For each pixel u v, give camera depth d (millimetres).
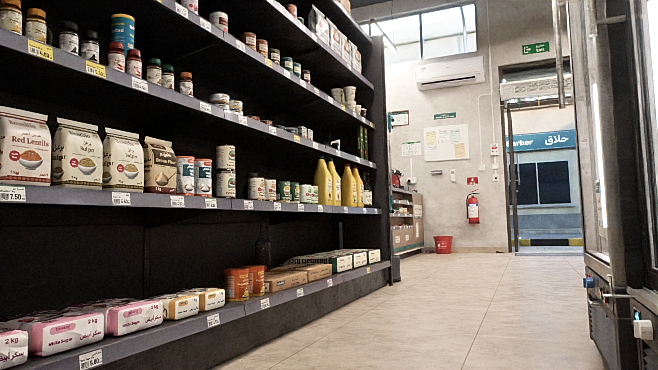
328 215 3711
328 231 3693
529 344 1809
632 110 1090
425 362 1611
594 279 1487
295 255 3151
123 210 1831
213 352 1606
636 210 1091
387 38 6985
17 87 1394
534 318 2277
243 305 1730
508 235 6836
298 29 2541
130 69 1466
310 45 2772
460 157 7119
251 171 2703
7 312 1406
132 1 1532
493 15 7085
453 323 2210
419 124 7410
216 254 2358
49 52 1160
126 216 1843
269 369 1575
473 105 7109
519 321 2219
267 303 1881
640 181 1060
